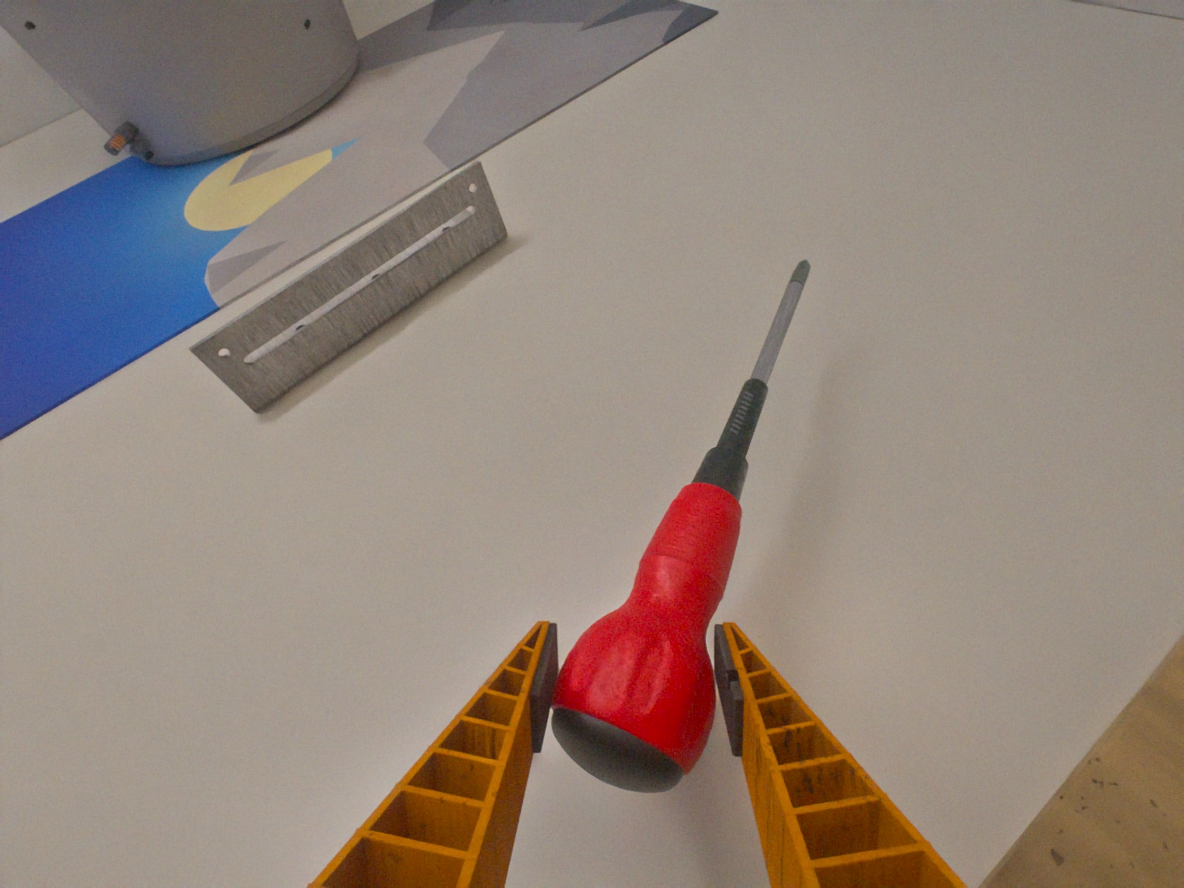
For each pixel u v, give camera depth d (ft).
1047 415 0.755
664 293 1.012
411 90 1.637
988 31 1.272
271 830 0.655
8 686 0.823
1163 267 0.848
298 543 0.865
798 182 1.110
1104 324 0.814
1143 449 0.708
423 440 0.930
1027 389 0.781
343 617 0.784
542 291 1.075
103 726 0.762
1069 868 0.490
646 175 1.215
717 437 0.830
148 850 0.668
